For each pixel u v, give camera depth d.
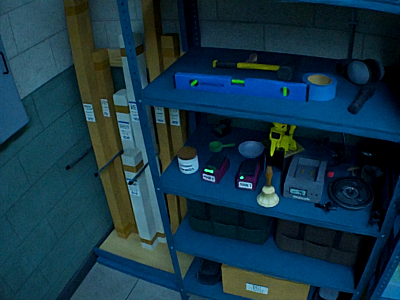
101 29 1.680
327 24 1.274
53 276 1.829
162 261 2.073
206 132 1.687
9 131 1.322
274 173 1.409
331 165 1.410
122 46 1.531
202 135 1.669
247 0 1.338
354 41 1.270
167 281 2.012
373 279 1.328
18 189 1.523
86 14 1.569
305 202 1.265
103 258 2.173
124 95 1.685
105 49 1.649
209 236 1.659
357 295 1.357
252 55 1.276
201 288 1.849
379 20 1.179
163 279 2.025
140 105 1.182
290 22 1.328
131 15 1.571
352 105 0.964
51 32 1.539
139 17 1.563
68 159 1.837
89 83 1.654
